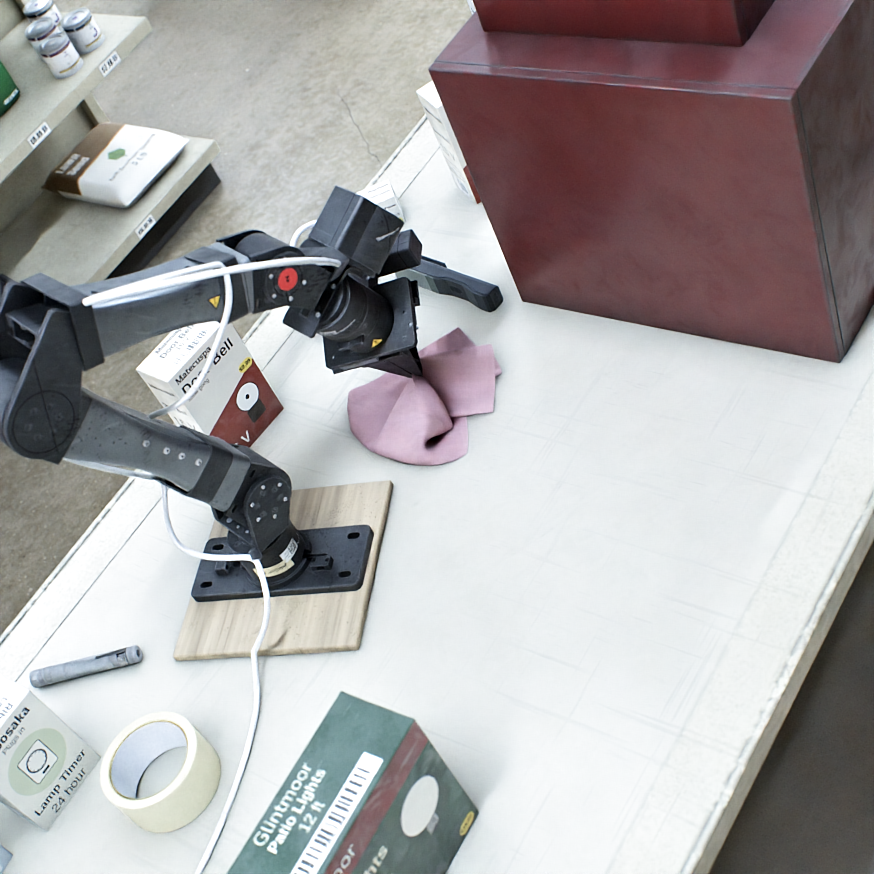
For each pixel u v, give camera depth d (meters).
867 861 1.370
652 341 1.442
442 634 1.288
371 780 1.021
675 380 1.395
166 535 1.503
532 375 1.470
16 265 3.352
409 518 1.397
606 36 1.253
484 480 1.396
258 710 1.299
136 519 1.536
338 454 1.493
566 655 1.226
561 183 1.352
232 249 1.207
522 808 1.144
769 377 1.355
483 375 1.477
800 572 1.198
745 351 1.388
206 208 3.489
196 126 3.773
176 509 1.525
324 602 1.350
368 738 1.046
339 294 1.276
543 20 1.281
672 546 1.264
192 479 1.234
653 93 1.191
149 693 1.365
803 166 1.163
